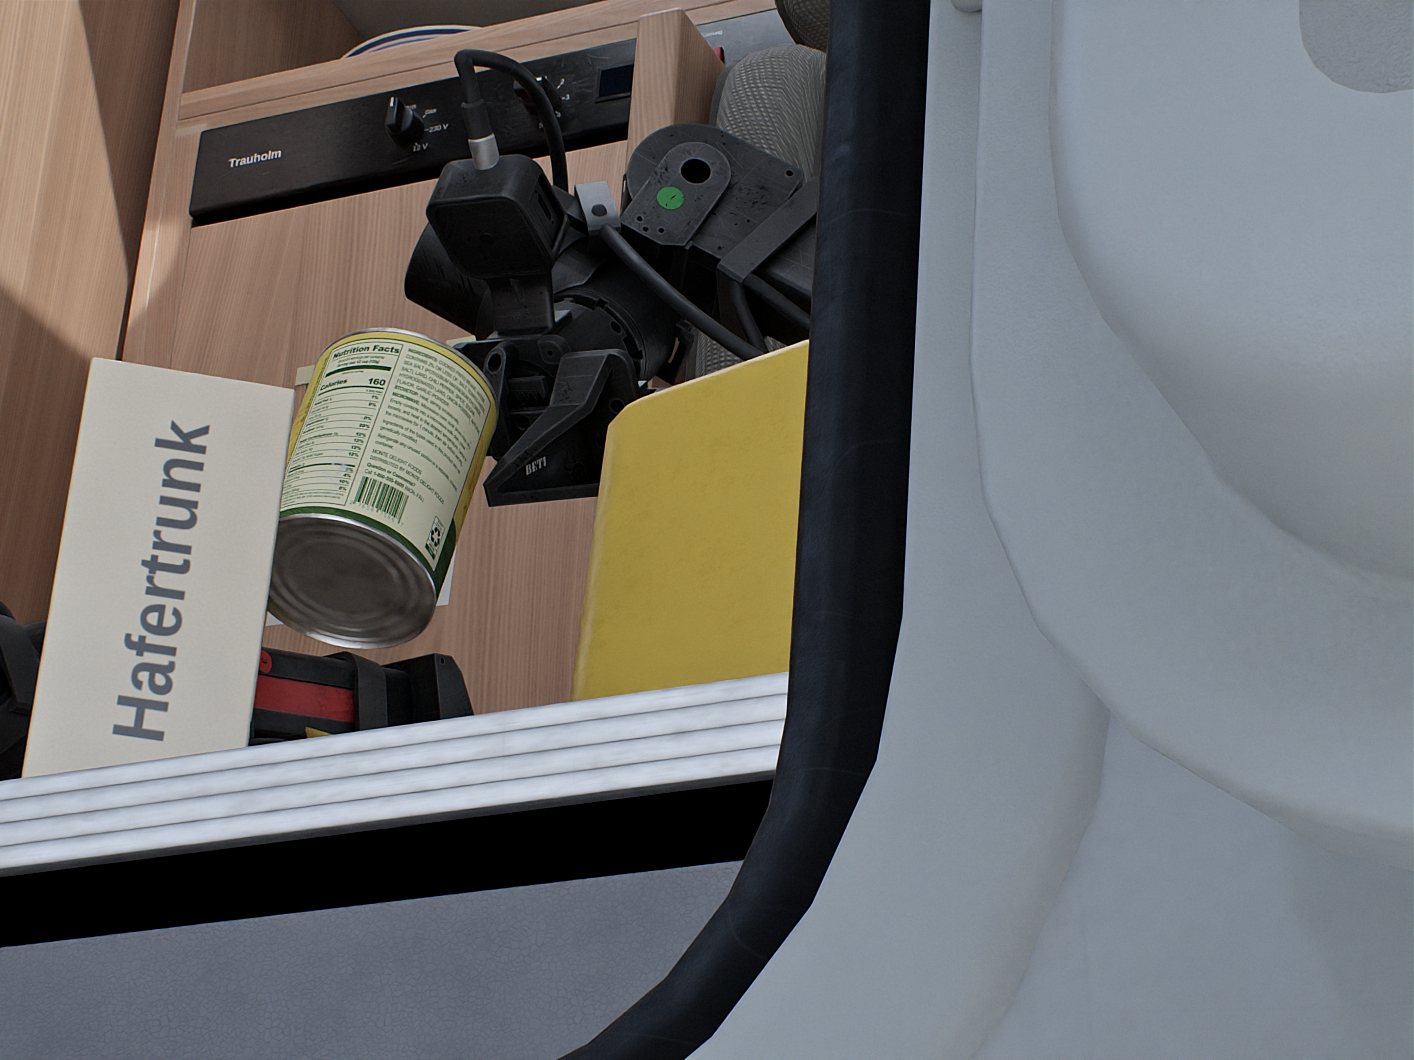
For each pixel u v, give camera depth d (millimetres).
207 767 854
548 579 2584
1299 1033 378
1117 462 352
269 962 826
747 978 426
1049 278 367
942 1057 391
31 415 2782
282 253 2834
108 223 2920
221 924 836
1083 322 362
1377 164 306
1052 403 360
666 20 2233
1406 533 319
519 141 2786
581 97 2780
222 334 2821
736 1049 400
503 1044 791
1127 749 402
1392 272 301
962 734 406
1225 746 332
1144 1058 384
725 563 1169
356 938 819
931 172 444
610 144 2746
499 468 1481
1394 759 323
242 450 1082
